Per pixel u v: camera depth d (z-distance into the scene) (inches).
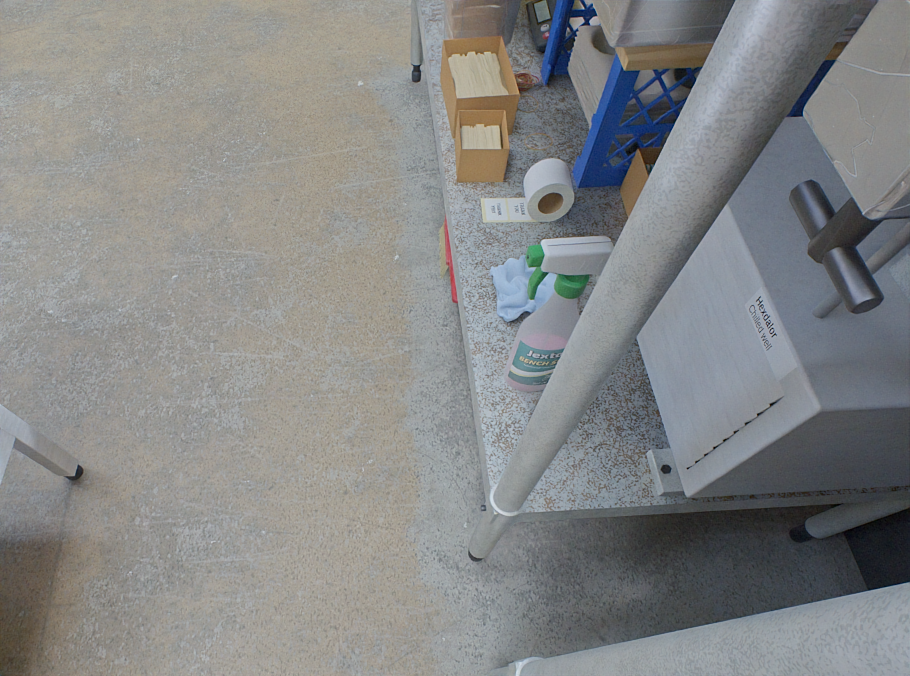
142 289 46.29
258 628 34.13
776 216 20.62
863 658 5.81
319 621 34.27
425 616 34.31
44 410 41.24
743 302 20.16
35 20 64.56
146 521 37.30
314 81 58.61
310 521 37.13
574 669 15.31
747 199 21.04
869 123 3.51
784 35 6.88
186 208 50.46
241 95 57.73
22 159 53.77
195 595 35.08
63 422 40.77
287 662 33.24
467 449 39.32
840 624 6.19
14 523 37.37
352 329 44.14
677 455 25.33
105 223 49.76
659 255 10.32
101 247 48.47
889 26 3.34
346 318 44.63
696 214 9.38
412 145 53.85
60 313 45.28
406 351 43.12
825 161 21.91
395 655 33.33
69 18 64.64
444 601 34.69
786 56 7.05
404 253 47.65
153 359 43.14
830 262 4.49
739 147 8.22
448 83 36.51
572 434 27.00
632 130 31.12
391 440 39.72
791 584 34.84
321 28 62.98
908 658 5.30
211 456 39.37
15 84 59.13
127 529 37.07
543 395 16.77
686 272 23.39
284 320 44.64
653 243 10.17
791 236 20.17
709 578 35.08
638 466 26.21
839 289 4.44
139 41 62.36
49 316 45.16
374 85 58.15
